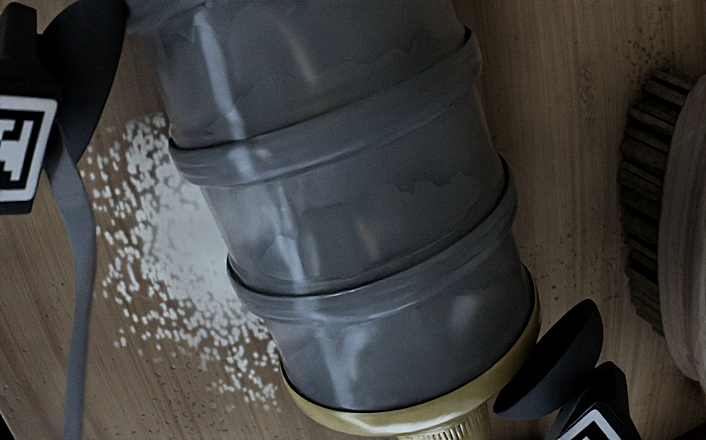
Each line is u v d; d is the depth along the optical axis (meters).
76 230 0.080
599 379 0.146
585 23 0.197
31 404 0.200
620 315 0.248
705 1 0.204
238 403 0.219
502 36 0.192
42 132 0.084
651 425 0.286
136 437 0.215
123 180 0.181
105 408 0.208
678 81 0.196
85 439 0.211
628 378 0.265
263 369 0.216
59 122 0.098
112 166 0.178
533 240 0.223
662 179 0.206
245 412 0.222
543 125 0.207
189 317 0.202
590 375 0.146
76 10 0.102
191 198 0.187
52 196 0.177
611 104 0.210
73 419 0.053
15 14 0.091
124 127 0.175
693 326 0.185
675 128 0.180
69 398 0.058
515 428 0.258
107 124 0.174
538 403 0.137
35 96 0.080
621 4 0.197
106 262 0.189
